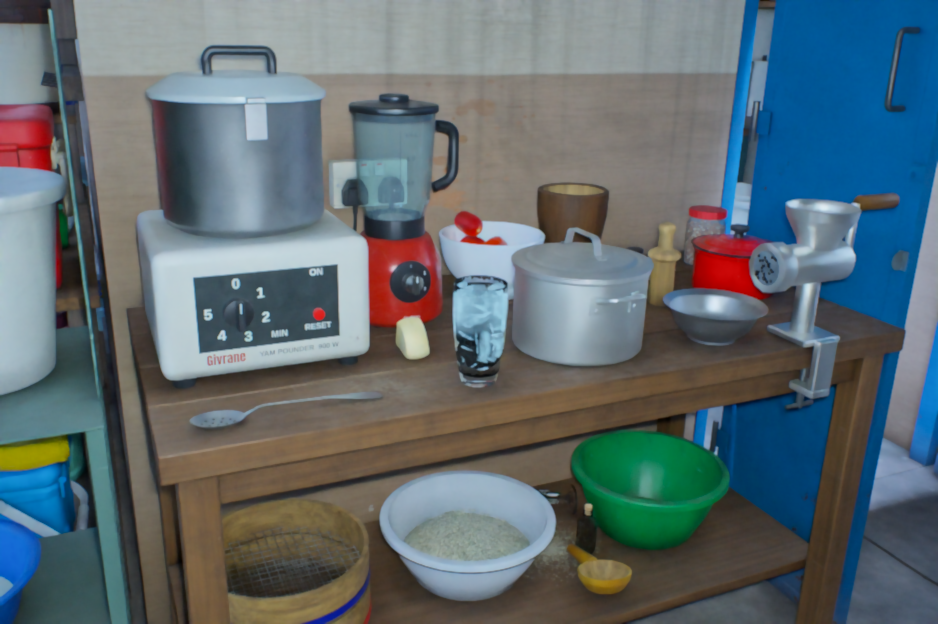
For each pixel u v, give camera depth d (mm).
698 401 1392
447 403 1171
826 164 1783
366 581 1456
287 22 1507
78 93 1789
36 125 1480
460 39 1646
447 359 1323
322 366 1285
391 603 1539
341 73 1573
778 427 1998
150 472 1655
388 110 1330
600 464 1875
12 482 1762
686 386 1326
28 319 1150
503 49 1689
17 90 2228
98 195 1466
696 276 1679
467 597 1531
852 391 1540
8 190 1088
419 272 1421
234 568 1580
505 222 1702
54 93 2311
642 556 1692
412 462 1200
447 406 1162
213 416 1104
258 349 1210
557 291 1274
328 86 1570
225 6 1458
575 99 1788
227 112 1131
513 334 1380
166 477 1022
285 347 1226
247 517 1575
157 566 1721
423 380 1244
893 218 1649
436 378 1252
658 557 1690
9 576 1348
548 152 1800
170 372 1170
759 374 1384
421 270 1421
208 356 1183
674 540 1695
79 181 2321
